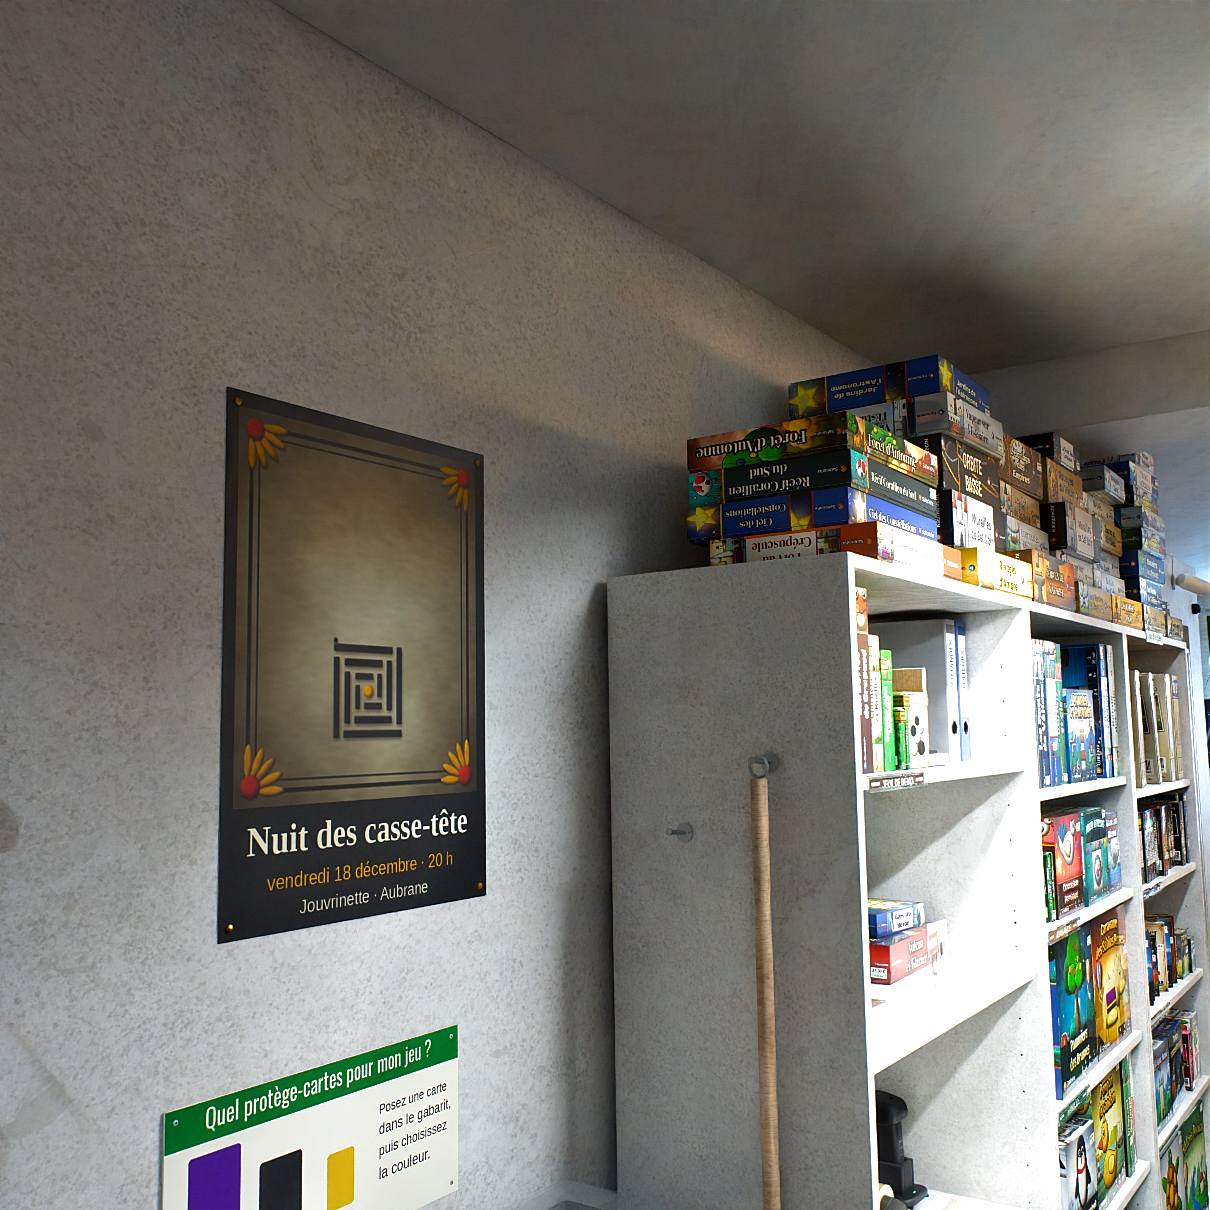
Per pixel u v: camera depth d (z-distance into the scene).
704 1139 1.649
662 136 1.719
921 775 1.770
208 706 1.248
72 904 1.111
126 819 1.162
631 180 1.855
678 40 1.481
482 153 1.685
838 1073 1.542
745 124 1.689
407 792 1.471
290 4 1.395
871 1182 1.505
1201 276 2.295
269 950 1.287
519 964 1.618
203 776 1.237
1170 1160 2.894
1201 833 5.725
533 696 1.686
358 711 1.415
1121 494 3.041
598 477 1.857
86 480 1.155
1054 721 2.427
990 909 2.210
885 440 1.826
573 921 1.721
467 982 1.533
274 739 1.313
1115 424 2.740
